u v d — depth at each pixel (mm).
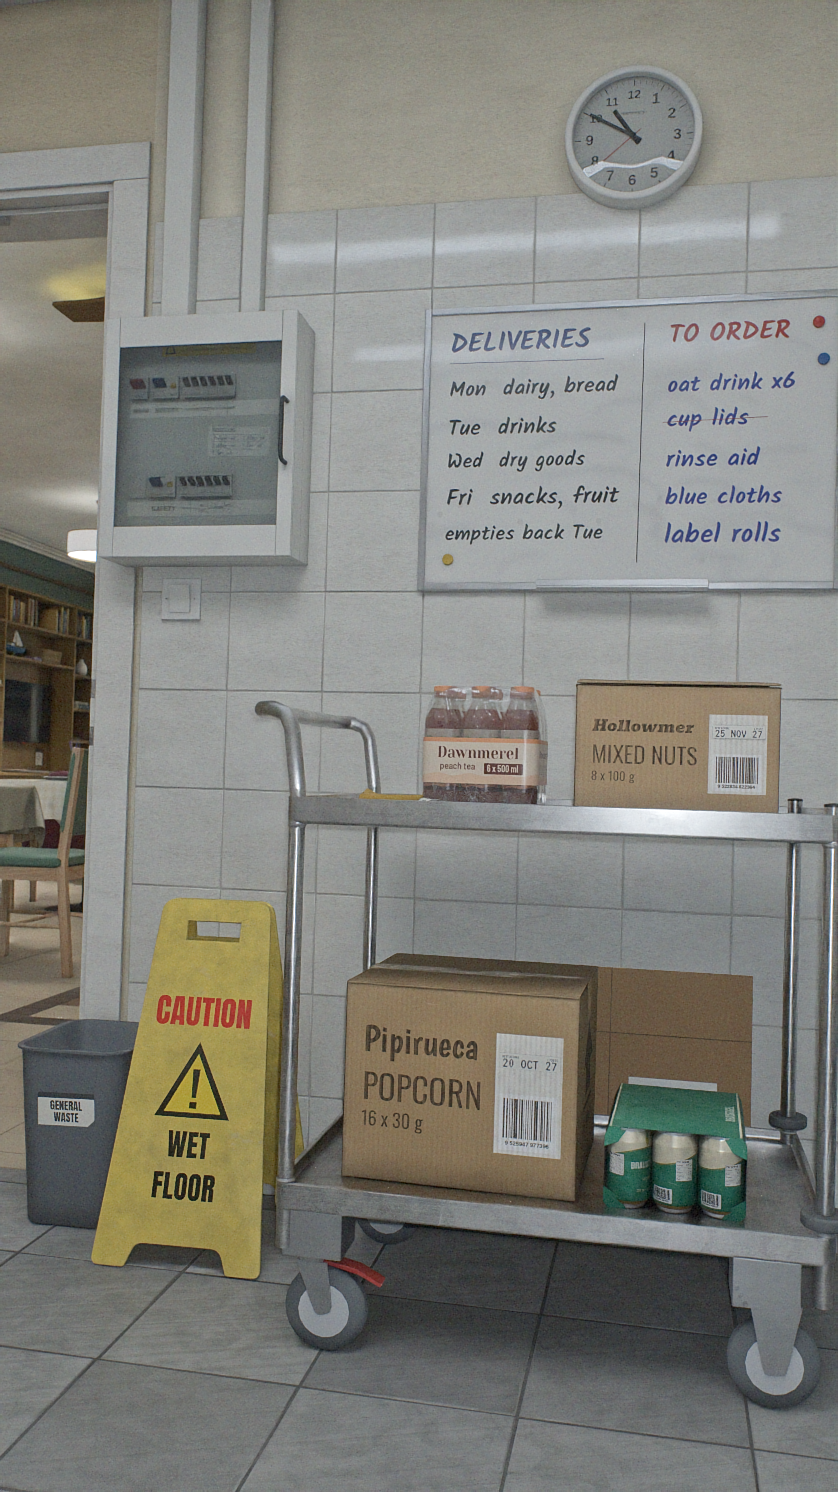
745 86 2232
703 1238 1589
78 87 2506
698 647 2217
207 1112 2046
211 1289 1924
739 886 2190
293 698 2370
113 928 2424
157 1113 2057
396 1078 1782
